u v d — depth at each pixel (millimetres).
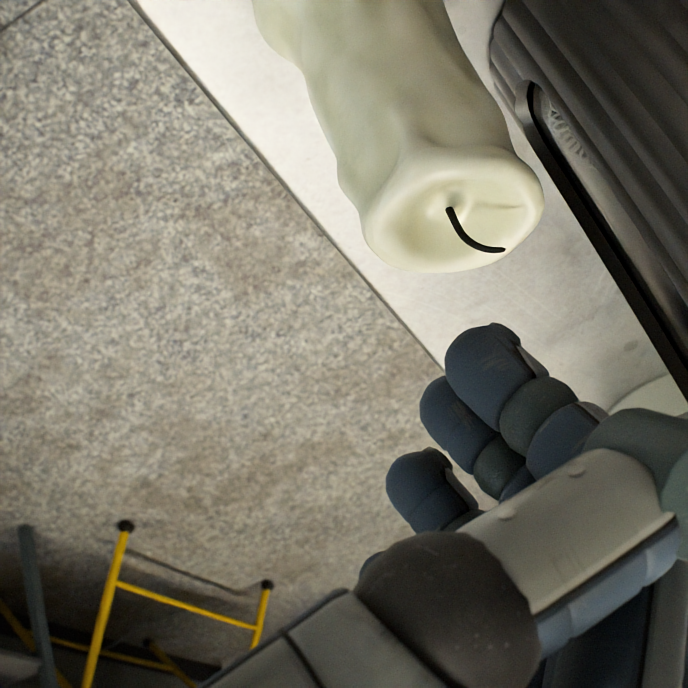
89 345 1706
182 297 1706
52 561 2300
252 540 2614
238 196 1565
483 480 160
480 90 226
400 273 410
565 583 95
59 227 1456
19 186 1359
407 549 96
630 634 108
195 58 284
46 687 1851
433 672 87
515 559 95
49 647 1928
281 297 1816
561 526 98
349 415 2260
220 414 2051
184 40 277
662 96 254
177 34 274
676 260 242
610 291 489
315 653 86
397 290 418
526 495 104
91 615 2648
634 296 282
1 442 1828
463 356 152
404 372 2200
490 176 207
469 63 240
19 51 1183
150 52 1276
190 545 2502
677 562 119
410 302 429
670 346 270
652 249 250
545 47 291
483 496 2969
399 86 218
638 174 255
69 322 1637
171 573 2602
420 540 97
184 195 1514
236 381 1976
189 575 2655
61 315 1614
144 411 1935
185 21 272
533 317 480
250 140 319
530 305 470
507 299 457
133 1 259
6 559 2208
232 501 2387
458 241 230
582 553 97
